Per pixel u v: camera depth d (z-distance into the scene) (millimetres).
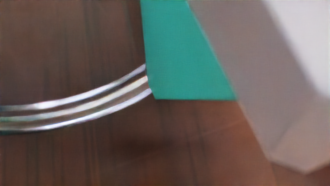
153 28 65
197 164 98
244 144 103
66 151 95
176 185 95
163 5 55
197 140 102
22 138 95
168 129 102
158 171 96
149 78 85
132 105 104
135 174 95
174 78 65
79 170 94
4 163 92
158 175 96
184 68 57
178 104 106
